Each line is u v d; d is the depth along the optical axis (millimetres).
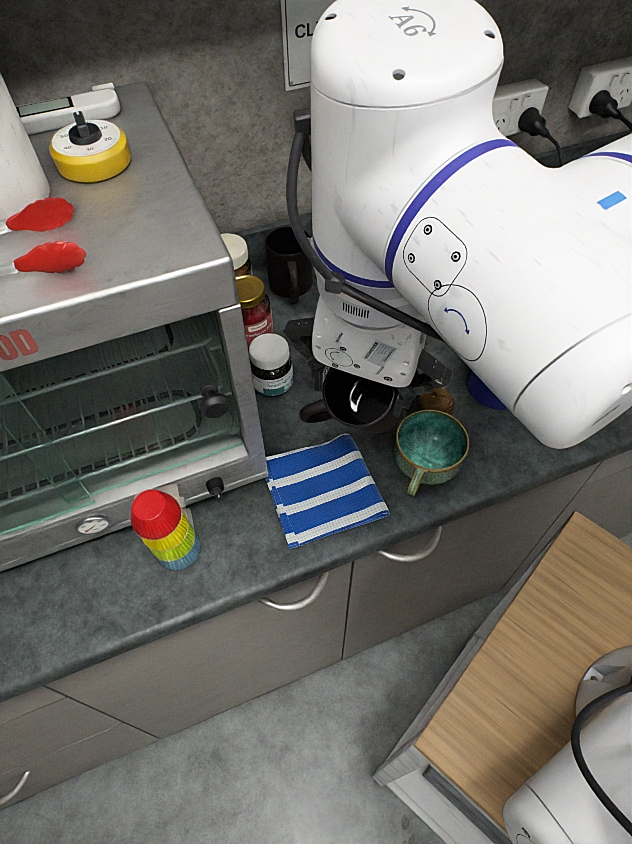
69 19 691
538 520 1081
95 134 541
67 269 479
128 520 757
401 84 269
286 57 817
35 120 594
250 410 670
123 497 711
